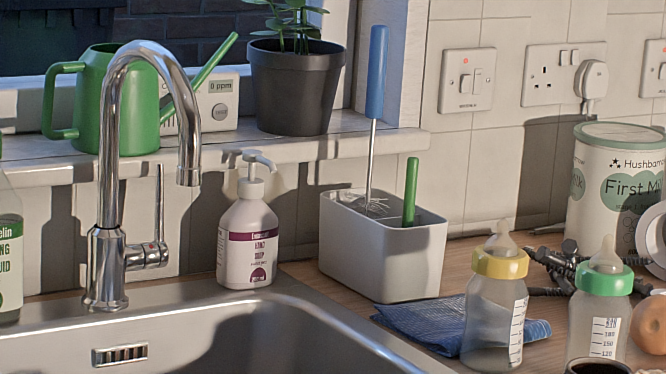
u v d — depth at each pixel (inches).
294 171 73.97
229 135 72.86
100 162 65.09
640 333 64.96
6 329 63.37
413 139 75.90
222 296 69.07
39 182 65.39
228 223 69.30
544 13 80.04
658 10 84.53
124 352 66.11
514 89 80.27
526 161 82.06
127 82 66.86
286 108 72.84
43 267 67.92
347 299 70.24
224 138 72.20
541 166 82.75
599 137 77.33
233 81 73.04
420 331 65.83
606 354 60.75
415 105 77.16
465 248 79.15
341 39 78.90
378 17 77.58
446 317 67.80
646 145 76.48
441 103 77.49
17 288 63.82
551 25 80.52
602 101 83.98
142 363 67.01
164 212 70.59
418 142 76.12
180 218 71.15
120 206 69.25
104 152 64.86
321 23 78.08
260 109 73.75
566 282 71.10
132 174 67.77
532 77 80.41
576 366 58.70
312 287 71.57
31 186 65.27
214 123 73.07
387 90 77.49
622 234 77.68
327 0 77.81
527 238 81.64
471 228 81.15
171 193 70.53
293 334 69.47
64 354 64.80
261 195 69.70
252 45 74.68
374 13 77.86
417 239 68.74
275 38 75.95
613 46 83.37
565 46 81.18
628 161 76.71
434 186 79.01
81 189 67.95
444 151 78.77
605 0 82.17
